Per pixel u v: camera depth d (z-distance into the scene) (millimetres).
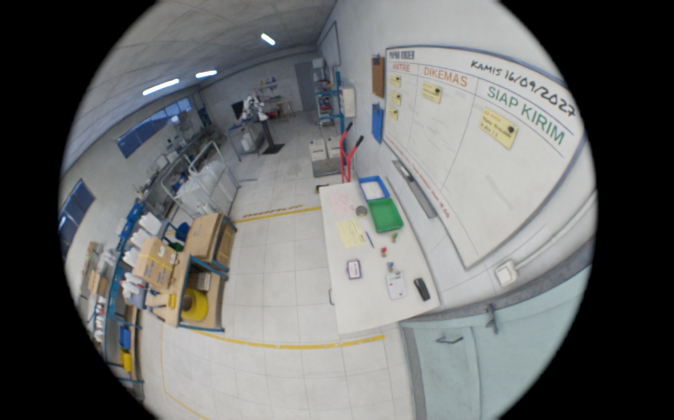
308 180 2652
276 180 2774
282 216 2214
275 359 1054
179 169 3432
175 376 610
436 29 244
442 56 308
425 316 719
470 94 291
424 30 298
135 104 1107
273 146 3538
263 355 1076
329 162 2790
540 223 153
